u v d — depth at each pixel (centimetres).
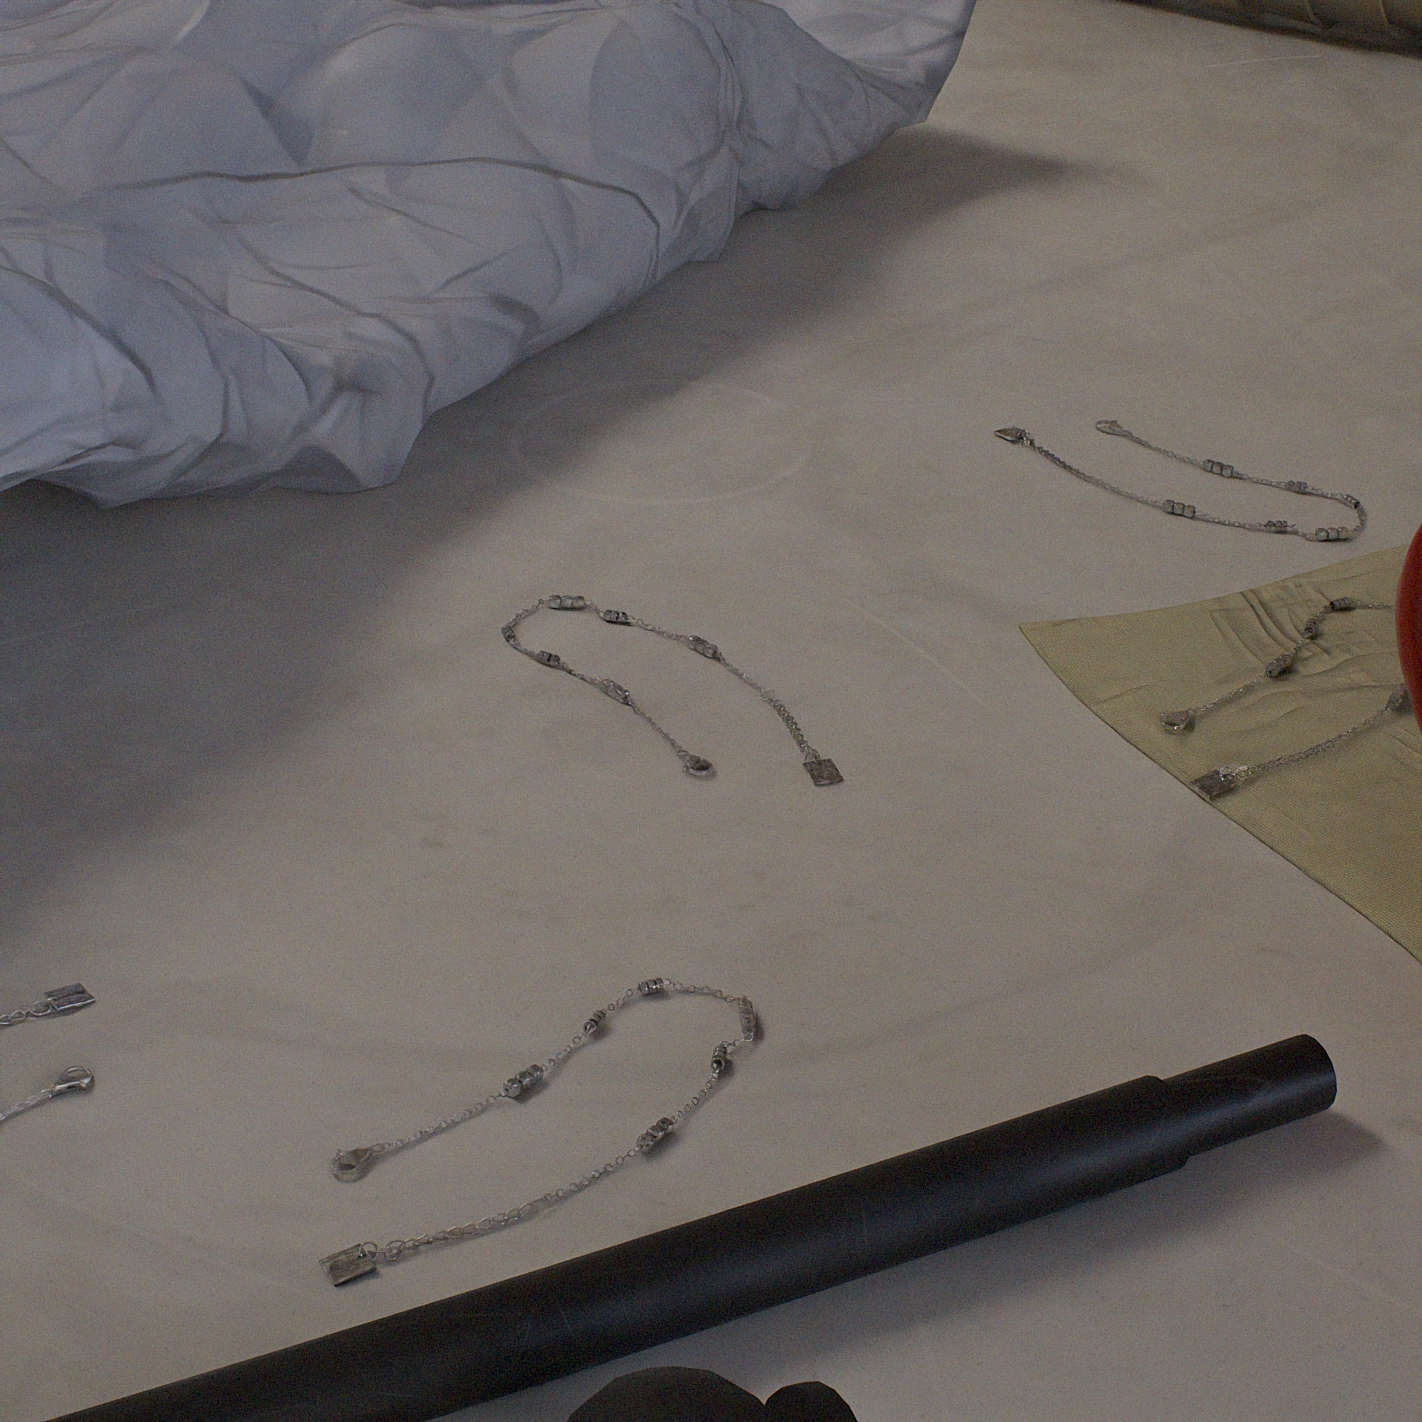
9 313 56.6
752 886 52.9
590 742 57.6
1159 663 60.2
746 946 51.2
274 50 73.9
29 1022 49.1
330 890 52.8
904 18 88.2
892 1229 42.7
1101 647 60.8
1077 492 67.9
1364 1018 49.2
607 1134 46.5
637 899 52.6
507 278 70.6
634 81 75.8
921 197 86.3
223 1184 45.3
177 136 71.1
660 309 78.2
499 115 74.7
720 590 63.4
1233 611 62.3
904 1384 41.3
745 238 83.1
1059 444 70.3
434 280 69.8
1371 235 83.7
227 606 62.8
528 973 50.5
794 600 63.0
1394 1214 44.6
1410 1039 48.7
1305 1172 45.6
